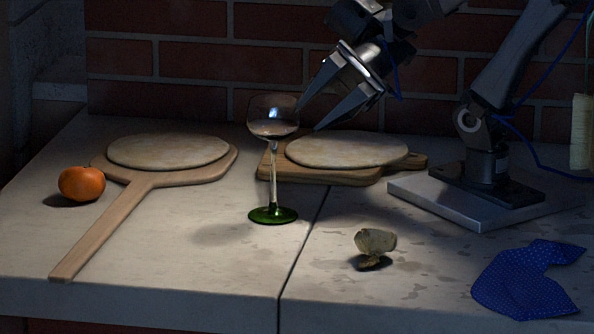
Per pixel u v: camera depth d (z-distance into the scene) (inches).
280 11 109.90
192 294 86.64
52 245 92.31
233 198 99.48
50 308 88.41
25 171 103.71
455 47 108.57
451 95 109.80
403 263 90.26
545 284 87.47
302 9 109.59
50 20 122.52
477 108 96.50
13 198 99.21
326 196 100.87
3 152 116.12
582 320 83.49
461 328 84.55
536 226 95.55
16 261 90.12
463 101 97.16
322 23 109.65
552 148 108.64
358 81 97.12
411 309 84.76
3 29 114.46
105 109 114.38
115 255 91.02
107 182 101.94
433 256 91.22
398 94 99.12
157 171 102.60
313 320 85.89
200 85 112.68
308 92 96.41
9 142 117.21
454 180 99.54
